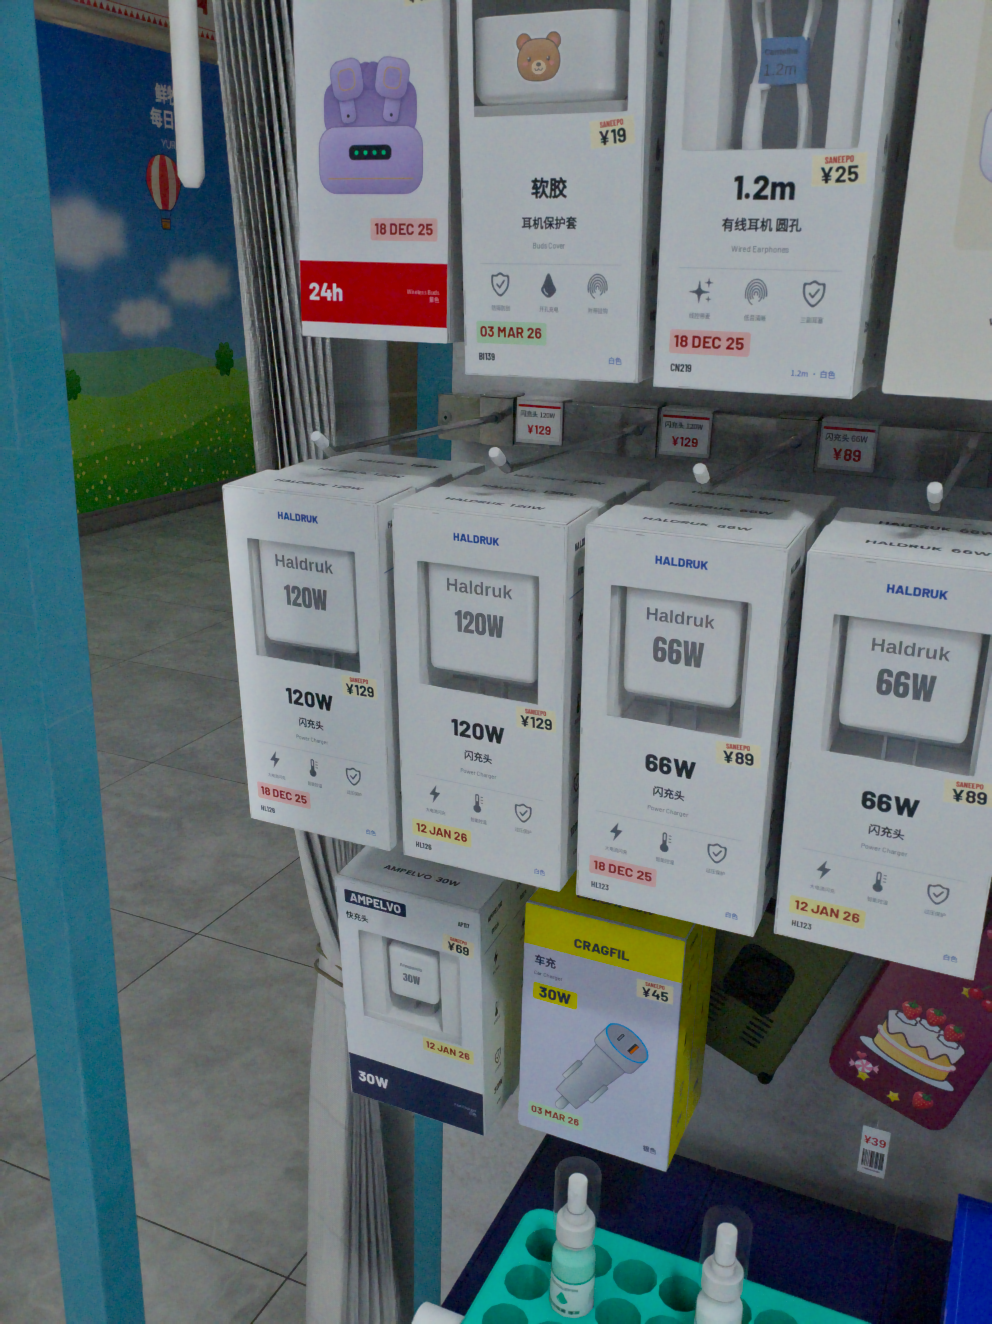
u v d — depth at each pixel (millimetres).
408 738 604
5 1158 2226
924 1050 698
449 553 558
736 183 469
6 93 448
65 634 518
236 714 4431
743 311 483
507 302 527
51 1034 572
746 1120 878
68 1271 619
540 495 587
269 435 824
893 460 689
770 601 501
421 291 548
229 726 4315
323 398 788
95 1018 575
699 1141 900
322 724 624
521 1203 774
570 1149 822
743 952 728
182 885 3212
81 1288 618
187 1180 2184
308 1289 1122
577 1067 692
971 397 465
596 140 488
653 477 774
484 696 576
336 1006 992
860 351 478
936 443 677
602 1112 693
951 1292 625
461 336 562
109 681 4741
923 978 688
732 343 489
